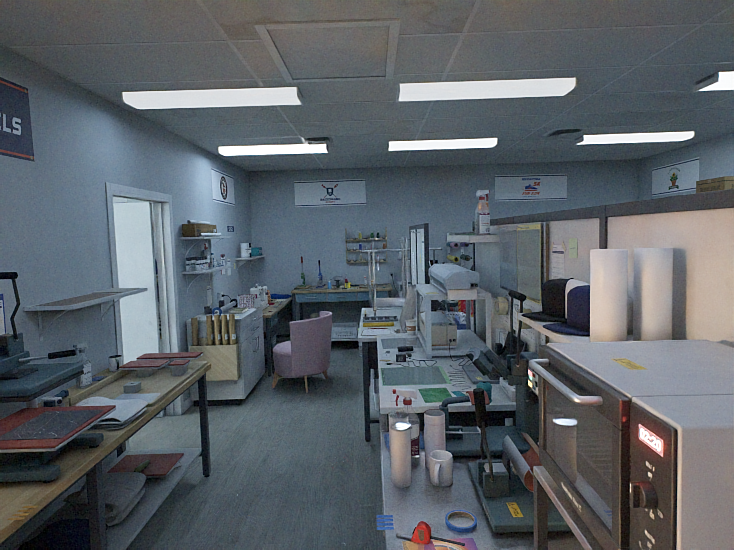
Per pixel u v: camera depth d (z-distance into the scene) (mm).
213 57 2713
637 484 657
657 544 648
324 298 6825
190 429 4238
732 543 613
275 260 7495
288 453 3710
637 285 1203
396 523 1453
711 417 628
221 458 3662
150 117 3997
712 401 684
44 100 2804
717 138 5695
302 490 3167
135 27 2310
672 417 631
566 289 1515
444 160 6852
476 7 2198
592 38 2606
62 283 2912
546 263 2110
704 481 607
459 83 3267
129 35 2398
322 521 2819
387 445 1966
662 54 2886
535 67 3039
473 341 3180
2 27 2281
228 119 4132
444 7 2191
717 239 1079
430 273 3568
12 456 1873
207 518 2886
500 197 7394
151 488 2867
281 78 3095
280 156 6104
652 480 655
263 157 6136
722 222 1062
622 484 719
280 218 7445
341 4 2134
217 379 4678
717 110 4359
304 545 2607
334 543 2616
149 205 4385
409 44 2606
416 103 3793
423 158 6610
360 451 3707
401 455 1644
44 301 2751
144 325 4471
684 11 2318
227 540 2671
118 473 2750
